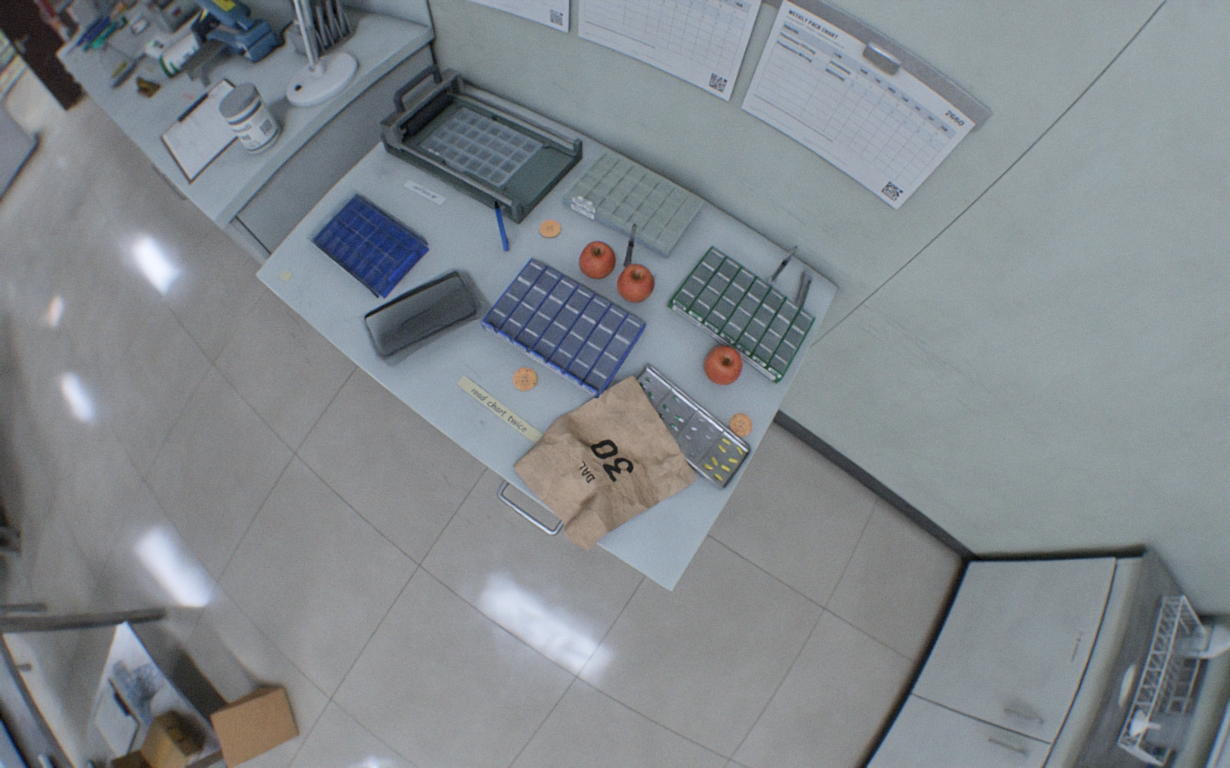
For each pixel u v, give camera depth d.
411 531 1.396
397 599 1.333
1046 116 0.353
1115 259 0.402
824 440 1.460
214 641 1.208
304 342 1.537
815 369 1.170
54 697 0.929
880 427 1.186
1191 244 0.279
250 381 1.482
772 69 0.565
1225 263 0.240
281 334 1.539
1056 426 0.713
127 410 1.395
